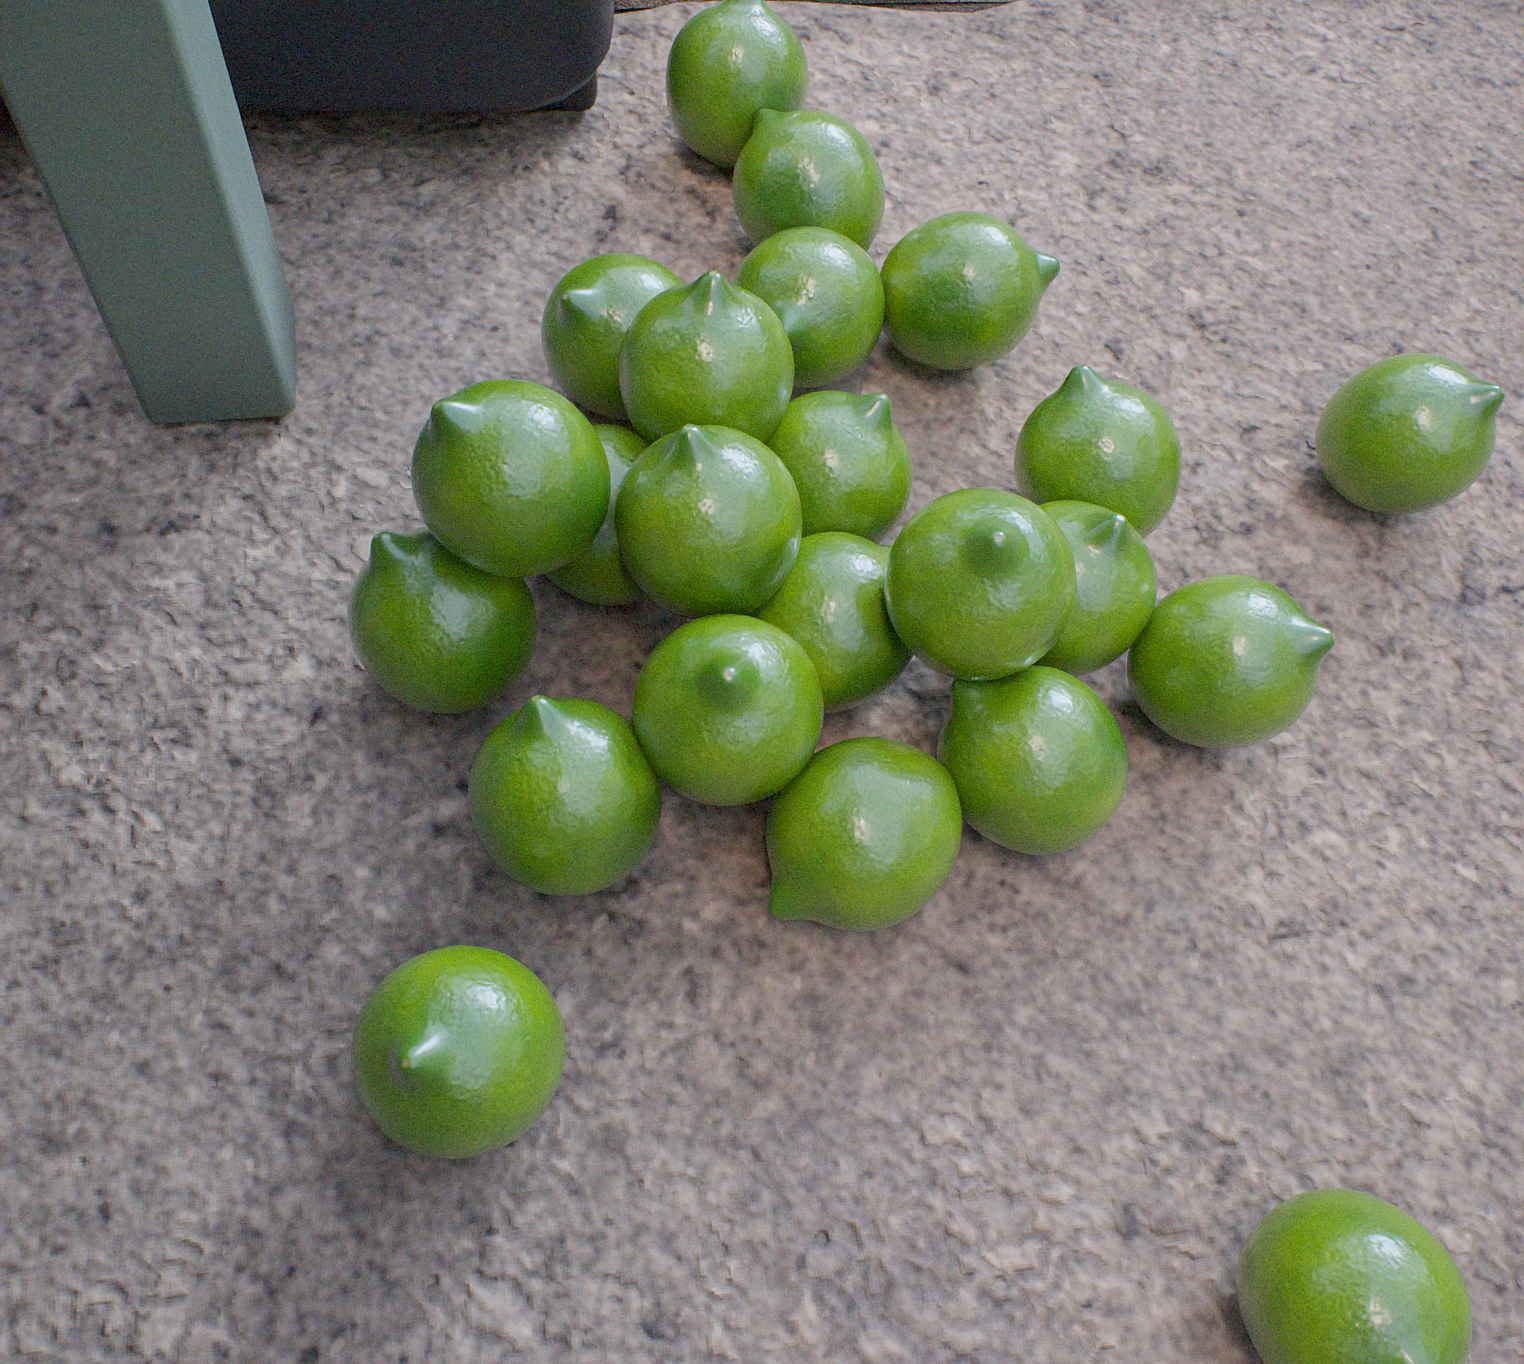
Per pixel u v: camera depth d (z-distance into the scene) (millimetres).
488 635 396
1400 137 580
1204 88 583
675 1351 359
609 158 539
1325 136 576
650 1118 384
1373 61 599
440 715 431
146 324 426
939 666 387
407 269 507
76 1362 347
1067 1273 375
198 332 431
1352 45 603
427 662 392
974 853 425
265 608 442
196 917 398
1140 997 410
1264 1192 388
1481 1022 415
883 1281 370
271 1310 355
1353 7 614
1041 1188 384
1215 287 535
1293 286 538
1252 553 482
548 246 517
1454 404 450
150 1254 359
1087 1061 400
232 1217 364
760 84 501
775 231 490
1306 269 543
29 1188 363
